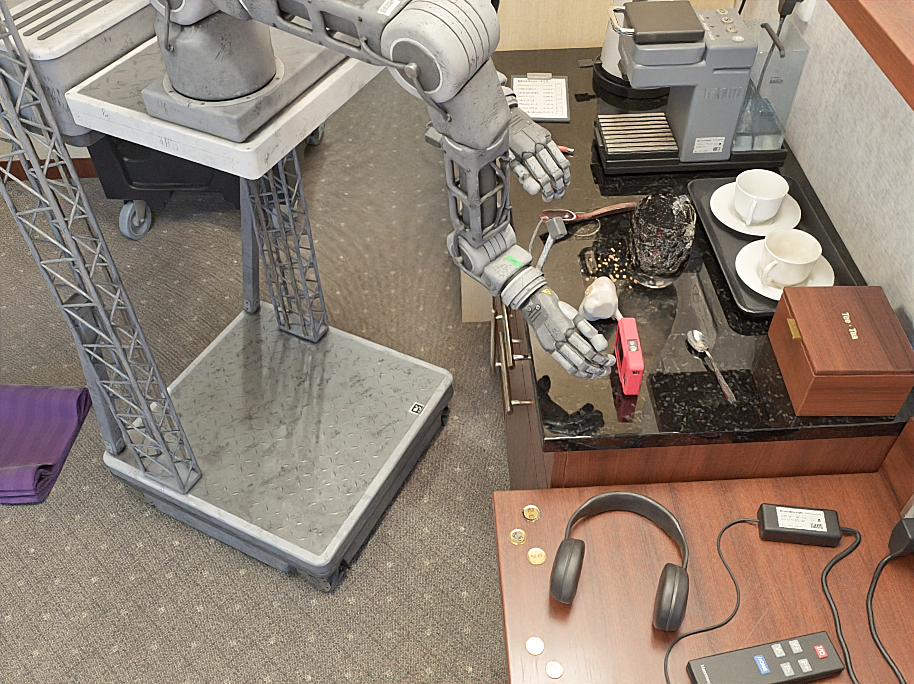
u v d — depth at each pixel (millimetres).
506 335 1325
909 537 1026
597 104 1659
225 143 1096
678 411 1124
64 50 1169
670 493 1165
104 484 2089
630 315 1251
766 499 1156
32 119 1267
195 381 2077
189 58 1047
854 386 1069
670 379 1163
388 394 2038
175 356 2385
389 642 1799
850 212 1340
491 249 1120
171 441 1950
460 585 1887
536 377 1169
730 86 1371
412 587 1886
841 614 1040
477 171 977
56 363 2374
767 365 1178
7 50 1164
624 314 1252
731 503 1152
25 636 1820
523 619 1042
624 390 1136
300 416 1995
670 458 1144
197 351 2398
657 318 1246
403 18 841
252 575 1912
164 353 2394
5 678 1758
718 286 1292
